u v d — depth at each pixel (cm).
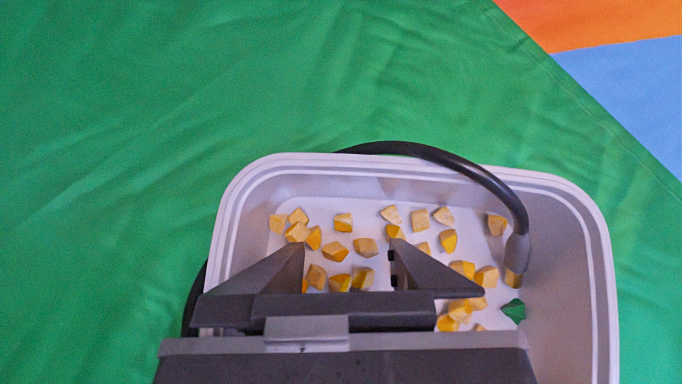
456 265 21.9
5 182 23.9
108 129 24.5
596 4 26.4
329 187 20.7
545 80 25.3
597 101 25.0
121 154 24.2
